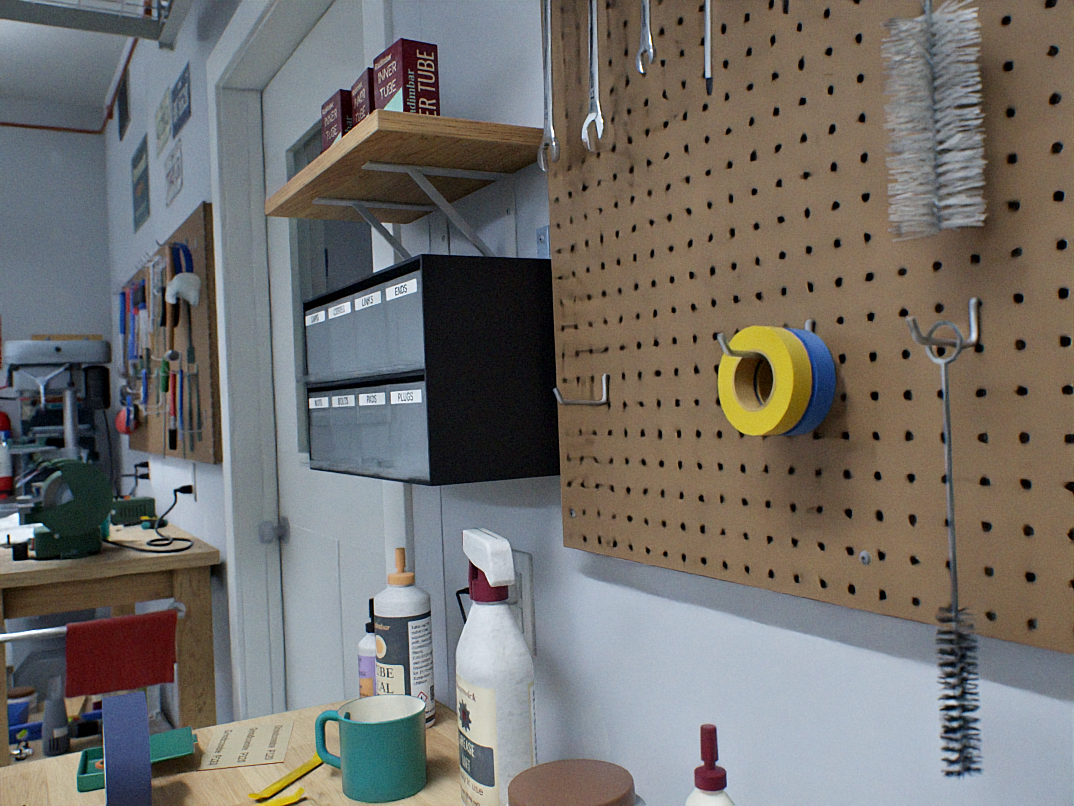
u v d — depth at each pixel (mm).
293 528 2277
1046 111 510
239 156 2386
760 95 696
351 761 952
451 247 1227
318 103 2003
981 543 553
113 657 2287
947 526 579
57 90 4381
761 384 662
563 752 1026
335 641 2022
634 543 854
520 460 958
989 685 580
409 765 956
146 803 896
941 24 528
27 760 2943
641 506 843
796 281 672
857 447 630
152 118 3327
